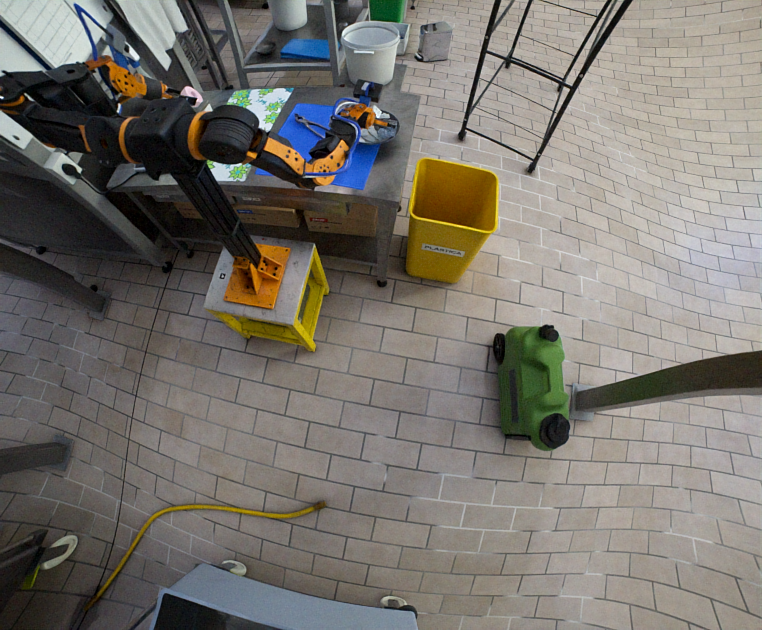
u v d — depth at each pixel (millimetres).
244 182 1022
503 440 1541
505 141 2002
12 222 1377
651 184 1969
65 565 1336
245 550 1396
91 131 524
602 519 1413
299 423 1563
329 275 1746
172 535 1394
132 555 1352
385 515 1457
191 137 519
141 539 1377
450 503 1469
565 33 2449
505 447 1532
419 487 1490
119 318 1693
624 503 1429
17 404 1550
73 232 1363
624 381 1185
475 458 1521
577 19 2506
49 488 1430
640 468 1475
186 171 600
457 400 1590
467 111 1719
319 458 1523
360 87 727
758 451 1486
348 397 1595
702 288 1754
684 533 1377
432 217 1650
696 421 1530
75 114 551
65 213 1165
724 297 1738
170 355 1640
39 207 1150
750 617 1299
